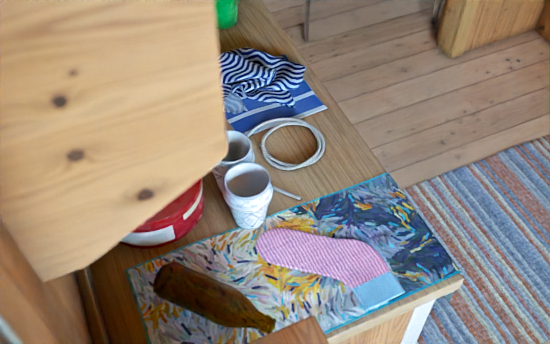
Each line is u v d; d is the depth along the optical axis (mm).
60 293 694
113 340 885
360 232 1012
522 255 2017
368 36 2804
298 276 956
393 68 2654
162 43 450
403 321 984
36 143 468
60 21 400
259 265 969
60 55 420
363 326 913
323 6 2959
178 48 460
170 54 461
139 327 899
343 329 899
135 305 923
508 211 2137
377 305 923
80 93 451
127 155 522
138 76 464
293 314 913
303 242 993
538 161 2293
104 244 600
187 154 555
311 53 2720
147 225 933
